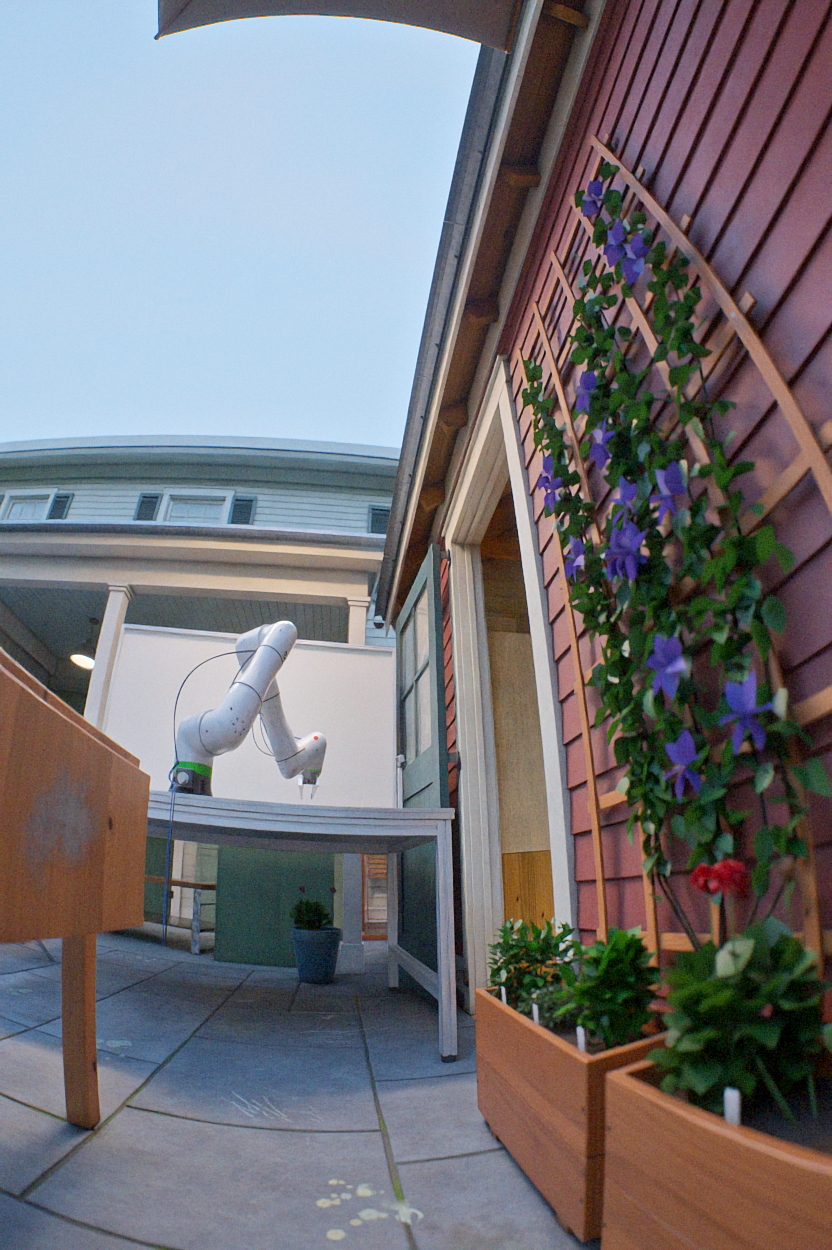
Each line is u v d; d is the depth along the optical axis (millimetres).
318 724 2688
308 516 6309
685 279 639
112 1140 548
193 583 3381
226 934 2666
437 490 2848
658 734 804
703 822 579
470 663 2315
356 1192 559
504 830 2132
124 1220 350
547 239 1324
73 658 3962
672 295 746
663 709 736
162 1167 521
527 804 2199
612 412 890
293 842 2355
